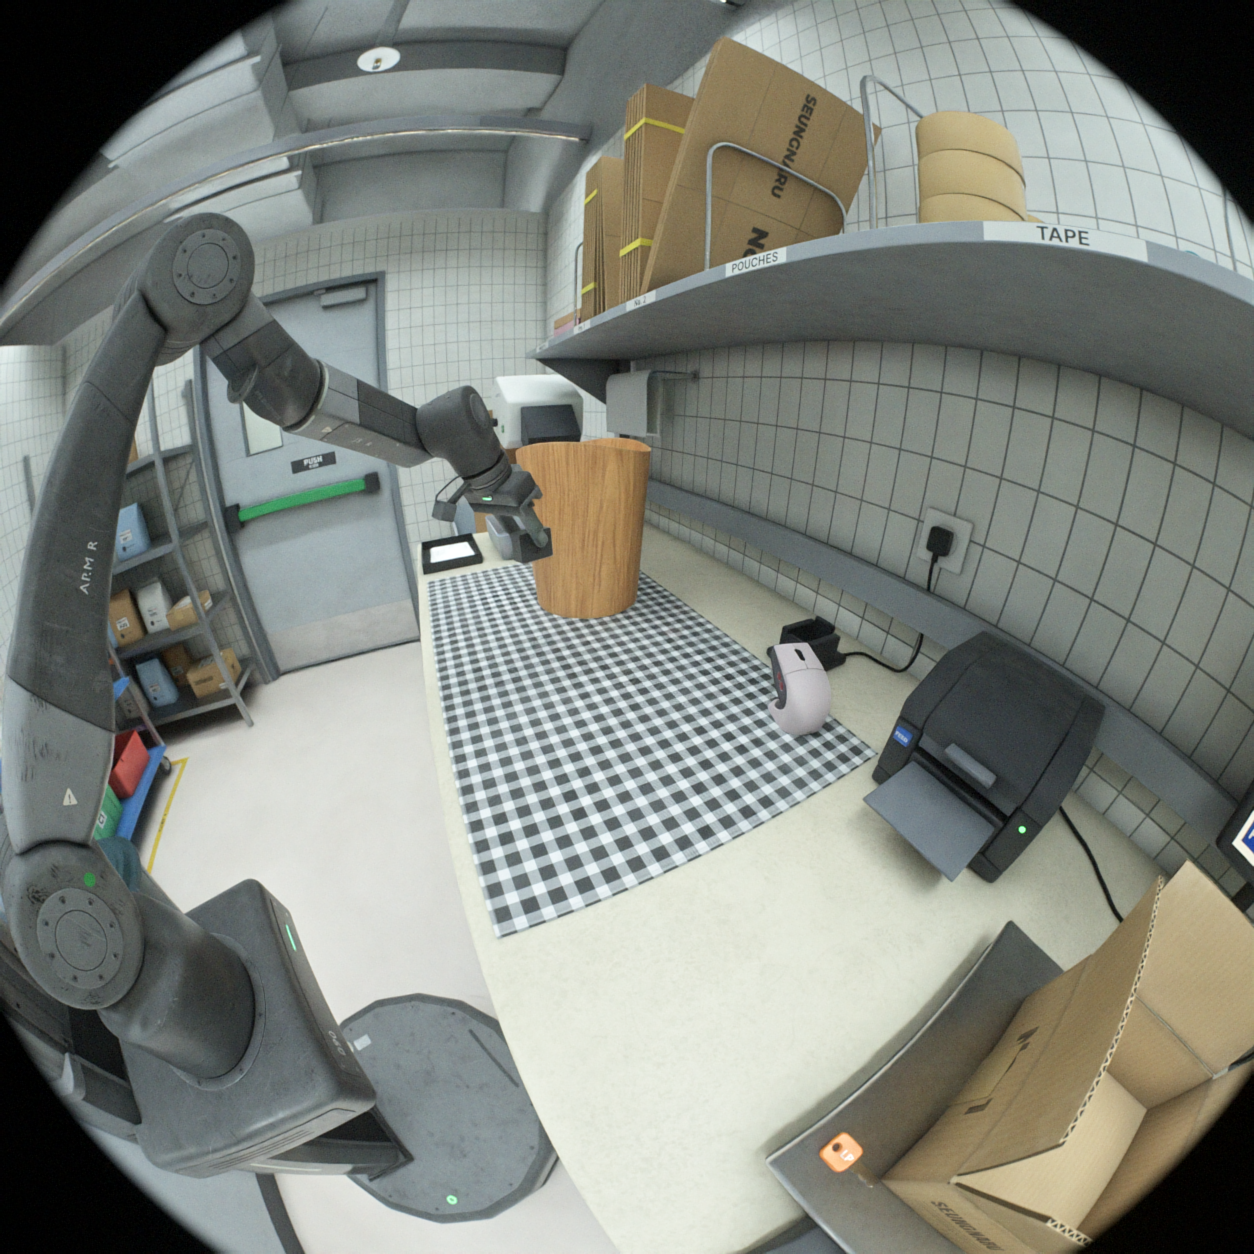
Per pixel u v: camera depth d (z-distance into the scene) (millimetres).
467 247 1478
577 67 814
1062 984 147
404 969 910
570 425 1142
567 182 1267
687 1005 269
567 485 662
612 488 682
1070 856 330
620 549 757
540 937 315
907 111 242
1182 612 248
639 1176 148
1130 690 330
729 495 1015
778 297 417
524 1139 452
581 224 1276
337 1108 152
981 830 319
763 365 788
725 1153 162
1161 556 265
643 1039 244
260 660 1926
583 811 437
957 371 450
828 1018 249
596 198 579
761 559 972
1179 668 259
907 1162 102
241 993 175
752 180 381
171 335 117
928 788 371
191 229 77
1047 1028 120
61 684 87
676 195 386
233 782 1352
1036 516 419
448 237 1403
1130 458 271
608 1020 257
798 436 772
